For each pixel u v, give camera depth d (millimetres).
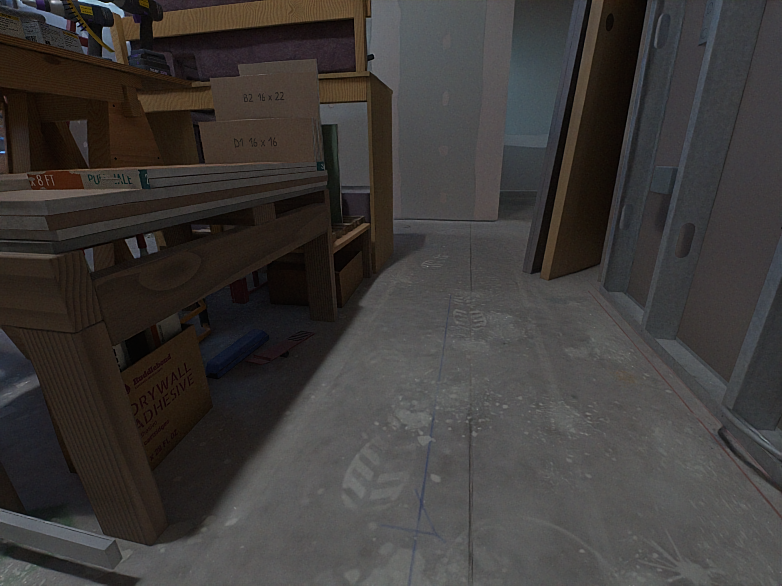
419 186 3148
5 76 841
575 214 1594
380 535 548
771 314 661
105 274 450
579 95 1371
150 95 1690
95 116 1165
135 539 534
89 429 465
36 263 385
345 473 658
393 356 1044
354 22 1423
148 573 497
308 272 1216
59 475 655
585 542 532
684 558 506
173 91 1663
